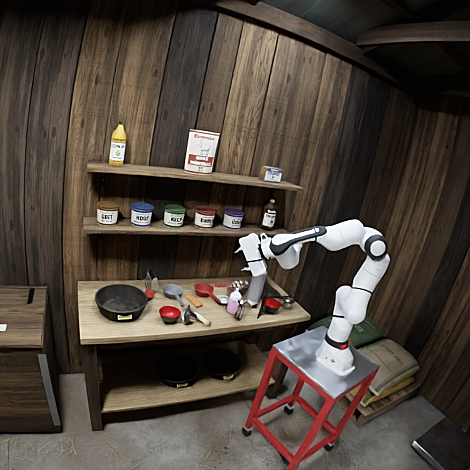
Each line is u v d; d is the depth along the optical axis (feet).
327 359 4.955
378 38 5.980
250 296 6.206
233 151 6.381
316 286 8.979
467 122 6.919
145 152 5.637
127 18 4.551
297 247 4.768
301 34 5.811
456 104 7.146
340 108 7.085
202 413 6.485
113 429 5.505
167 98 5.426
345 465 5.480
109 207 5.197
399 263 9.058
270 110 6.366
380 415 7.011
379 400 7.011
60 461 4.400
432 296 7.948
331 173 7.685
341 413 7.025
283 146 6.829
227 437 5.953
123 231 5.333
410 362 7.338
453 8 4.304
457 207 7.356
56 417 4.791
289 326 6.496
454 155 7.375
